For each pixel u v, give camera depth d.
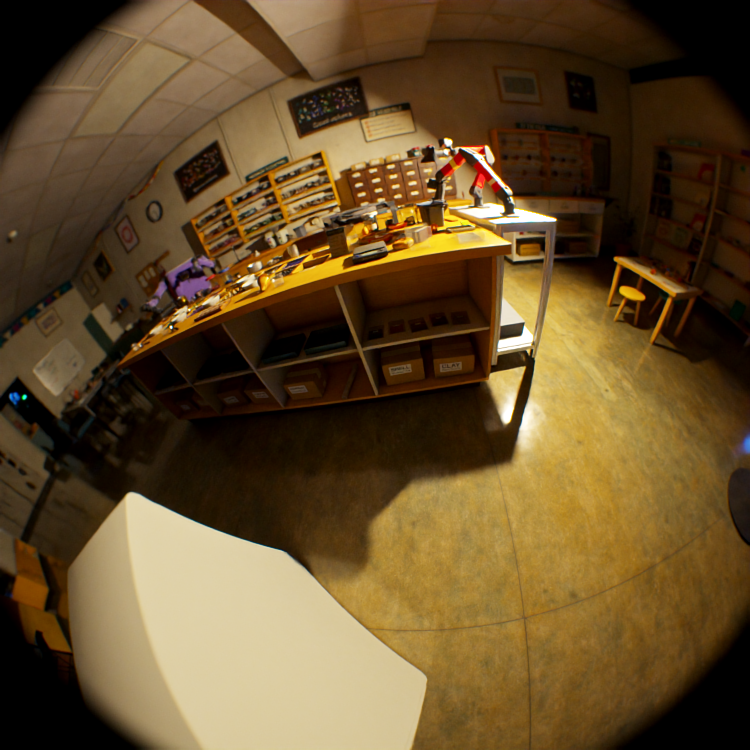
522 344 1.397
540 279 2.243
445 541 0.846
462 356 1.272
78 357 2.966
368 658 0.421
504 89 1.368
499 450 1.087
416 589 0.720
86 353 3.202
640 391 0.991
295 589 0.610
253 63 0.906
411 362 1.331
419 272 1.274
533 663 0.357
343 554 0.891
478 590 0.655
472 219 1.149
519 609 0.545
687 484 0.519
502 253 0.768
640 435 0.825
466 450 1.142
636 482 0.687
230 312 0.964
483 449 1.118
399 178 2.193
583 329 1.522
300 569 0.799
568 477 0.863
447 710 0.298
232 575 0.435
